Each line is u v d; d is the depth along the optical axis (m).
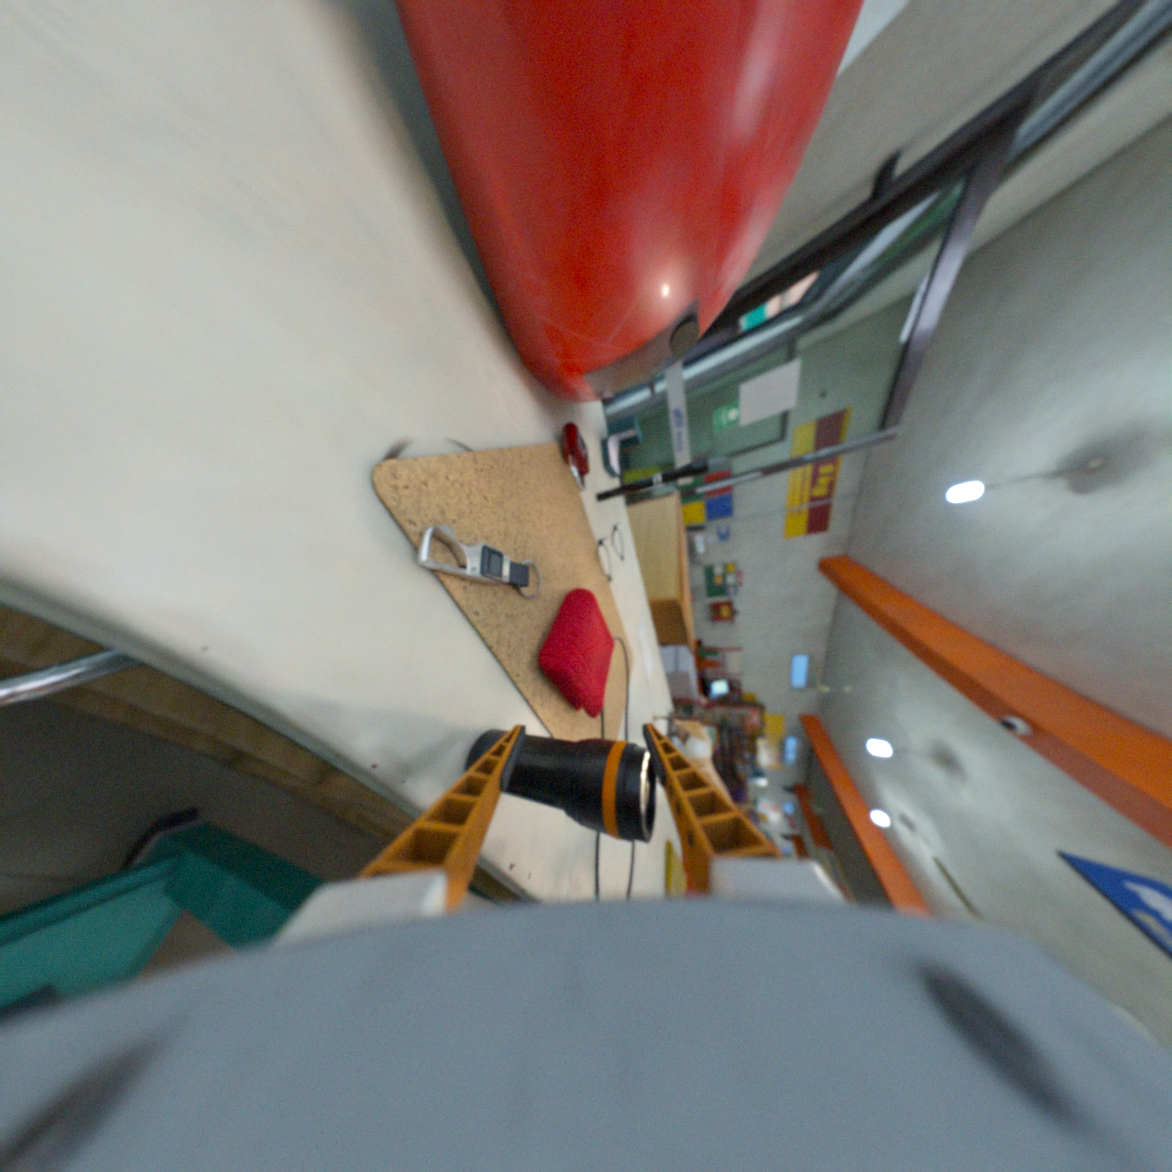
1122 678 1.873
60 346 0.075
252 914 0.341
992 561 2.328
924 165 0.848
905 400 1.373
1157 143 1.802
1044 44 0.803
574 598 0.246
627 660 0.443
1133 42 1.172
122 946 0.413
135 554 0.075
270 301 0.104
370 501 0.120
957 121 0.864
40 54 0.085
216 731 0.342
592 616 0.247
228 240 0.100
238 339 0.096
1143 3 0.971
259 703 0.089
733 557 4.726
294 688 0.094
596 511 0.397
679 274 0.189
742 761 7.456
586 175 0.152
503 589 0.188
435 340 0.164
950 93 0.762
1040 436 2.048
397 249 0.152
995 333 2.283
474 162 0.159
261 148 0.113
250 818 0.611
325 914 0.053
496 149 0.153
